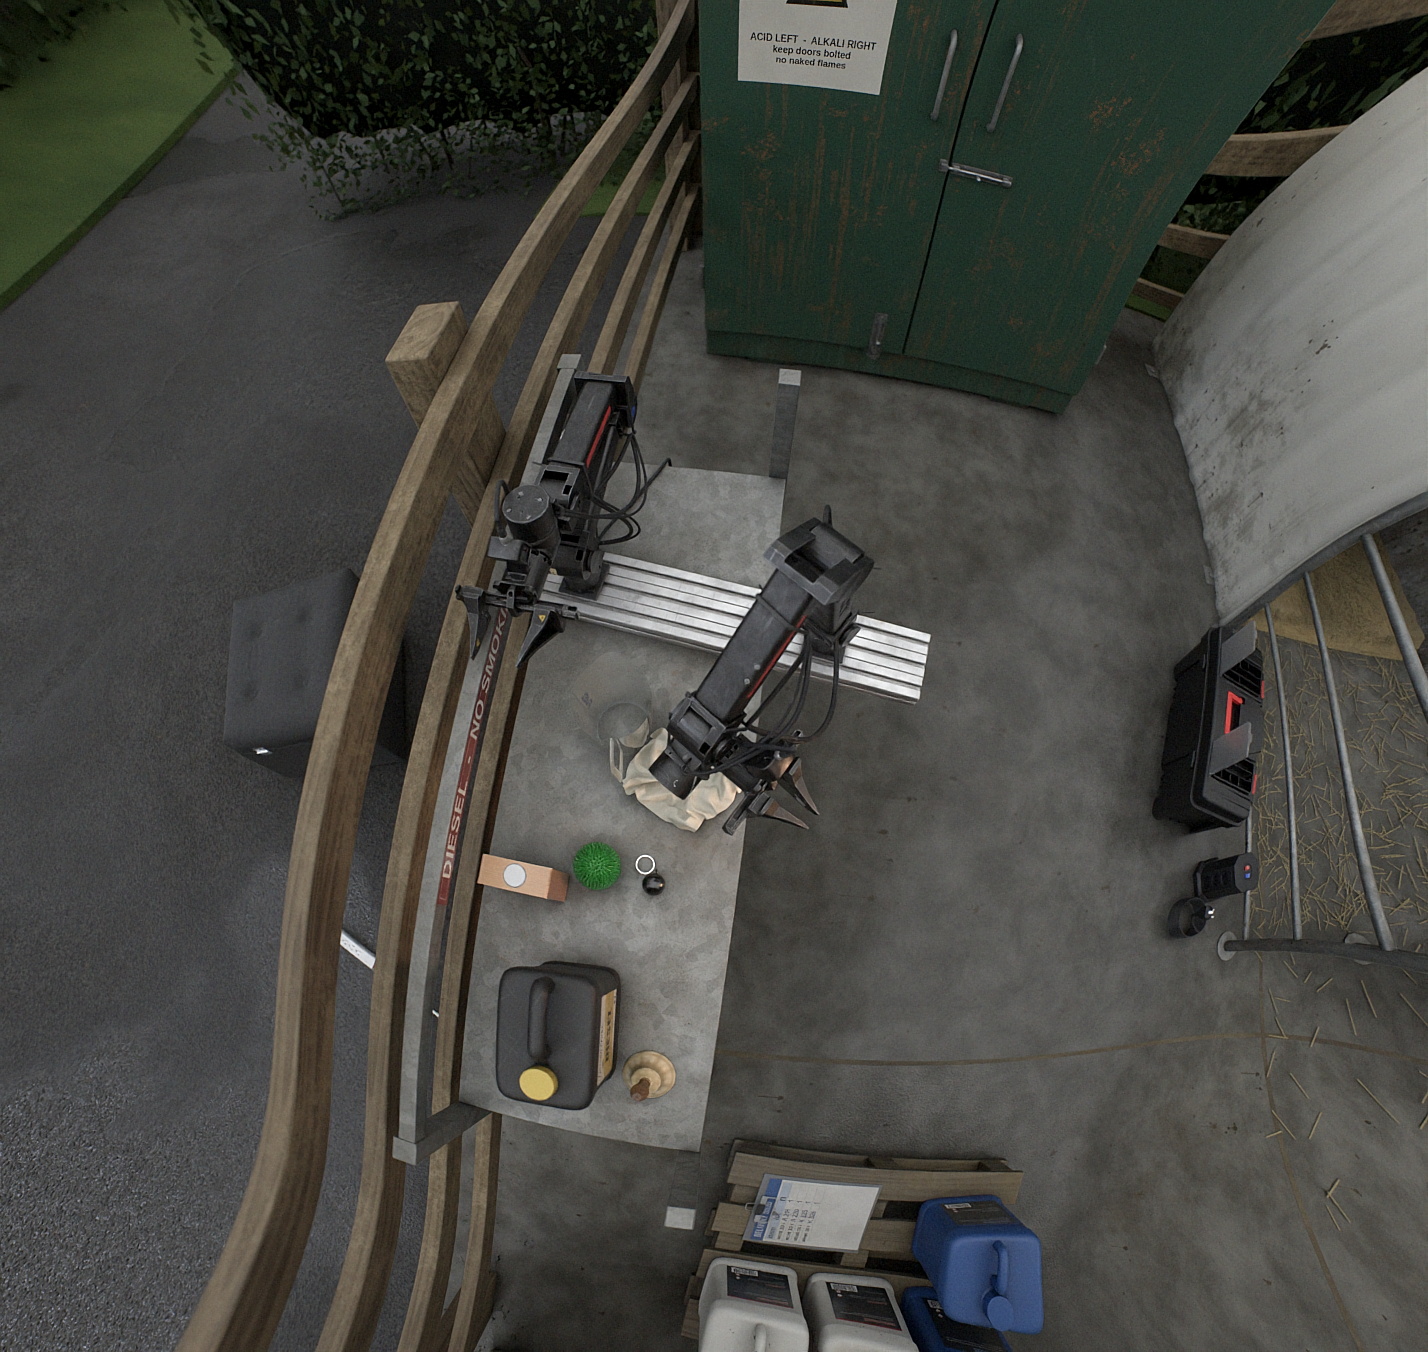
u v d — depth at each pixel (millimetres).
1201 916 1573
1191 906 1732
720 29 1143
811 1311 1169
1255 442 1817
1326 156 1678
